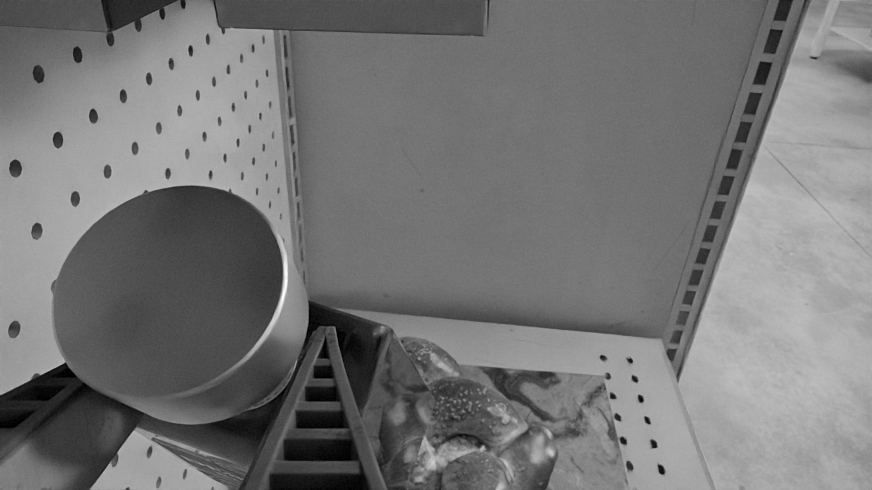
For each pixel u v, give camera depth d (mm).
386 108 544
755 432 1588
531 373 577
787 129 3462
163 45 314
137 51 290
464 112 541
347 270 638
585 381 571
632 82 518
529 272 625
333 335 138
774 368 1796
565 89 525
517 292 639
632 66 511
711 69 509
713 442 1554
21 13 140
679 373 676
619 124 538
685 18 489
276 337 107
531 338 625
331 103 545
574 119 538
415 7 134
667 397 568
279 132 524
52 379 116
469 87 529
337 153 570
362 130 556
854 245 2413
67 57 239
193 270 108
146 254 109
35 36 221
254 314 104
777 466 1501
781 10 506
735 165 569
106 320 104
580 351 614
